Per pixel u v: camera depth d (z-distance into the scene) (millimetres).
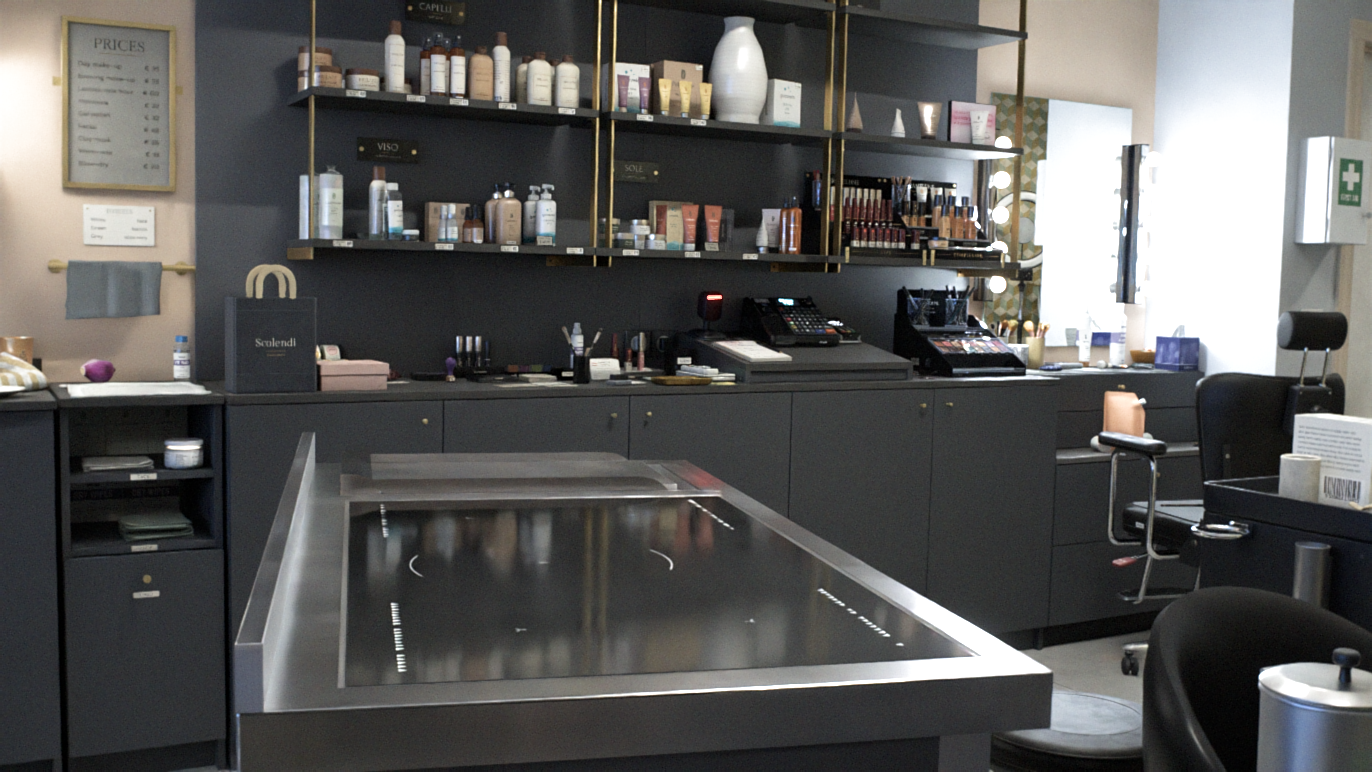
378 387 3351
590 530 1572
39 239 3313
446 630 1117
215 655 3156
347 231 3665
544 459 2088
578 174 3981
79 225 3355
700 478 1994
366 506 1693
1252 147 4753
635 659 1047
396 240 3733
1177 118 5042
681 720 967
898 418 4054
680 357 4008
